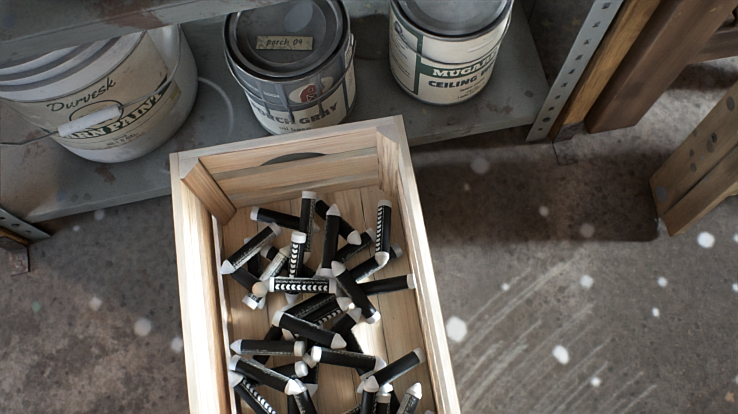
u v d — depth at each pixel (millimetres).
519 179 1061
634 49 855
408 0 839
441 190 1059
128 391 978
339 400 936
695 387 957
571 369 971
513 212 1045
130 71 790
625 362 971
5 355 998
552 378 968
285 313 916
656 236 1027
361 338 961
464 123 984
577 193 1052
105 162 980
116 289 1025
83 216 1062
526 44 1021
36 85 706
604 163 1066
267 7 841
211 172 872
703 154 878
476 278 1015
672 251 1019
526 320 994
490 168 1068
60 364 992
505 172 1065
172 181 808
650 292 1001
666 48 820
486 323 995
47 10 571
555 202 1048
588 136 1080
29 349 1000
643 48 830
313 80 815
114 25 579
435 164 1072
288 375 908
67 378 986
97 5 571
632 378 964
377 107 995
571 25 1144
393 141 816
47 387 982
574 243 1027
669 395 955
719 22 775
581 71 860
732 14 873
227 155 828
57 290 1027
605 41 790
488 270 1019
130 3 570
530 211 1045
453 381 729
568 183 1057
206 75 1020
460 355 982
